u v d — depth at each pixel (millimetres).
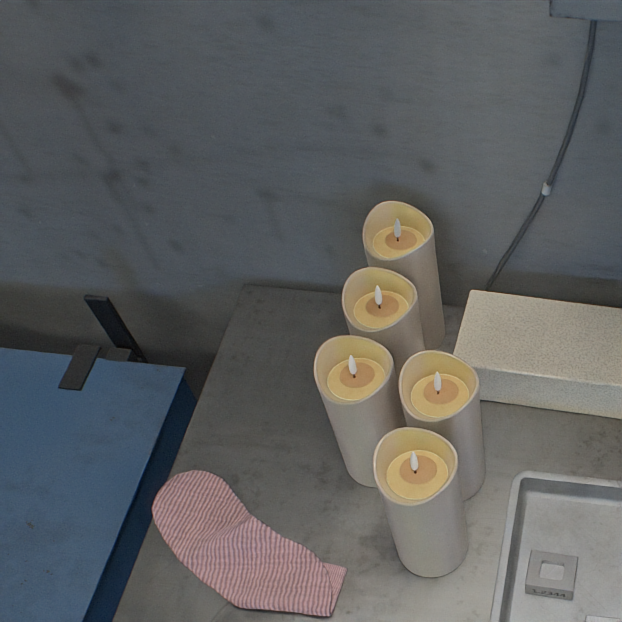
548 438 975
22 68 869
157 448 1041
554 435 977
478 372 954
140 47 829
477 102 833
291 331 1053
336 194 960
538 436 976
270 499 936
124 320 1221
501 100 828
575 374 940
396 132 876
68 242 1091
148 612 871
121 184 991
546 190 905
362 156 909
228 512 924
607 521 918
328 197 966
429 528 790
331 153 911
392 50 797
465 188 928
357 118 868
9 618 915
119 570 985
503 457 962
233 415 991
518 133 858
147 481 1026
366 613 871
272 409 995
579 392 954
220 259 1081
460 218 967
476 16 757
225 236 1043
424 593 881
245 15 786
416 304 857
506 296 996
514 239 984
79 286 1166
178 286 1138
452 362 824
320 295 1082
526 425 984
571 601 872
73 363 1079
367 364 837
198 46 820
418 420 798
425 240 891
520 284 1048
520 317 980
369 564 898
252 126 894
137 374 1076
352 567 896
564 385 948
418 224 924
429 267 923
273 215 1002
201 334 1225
